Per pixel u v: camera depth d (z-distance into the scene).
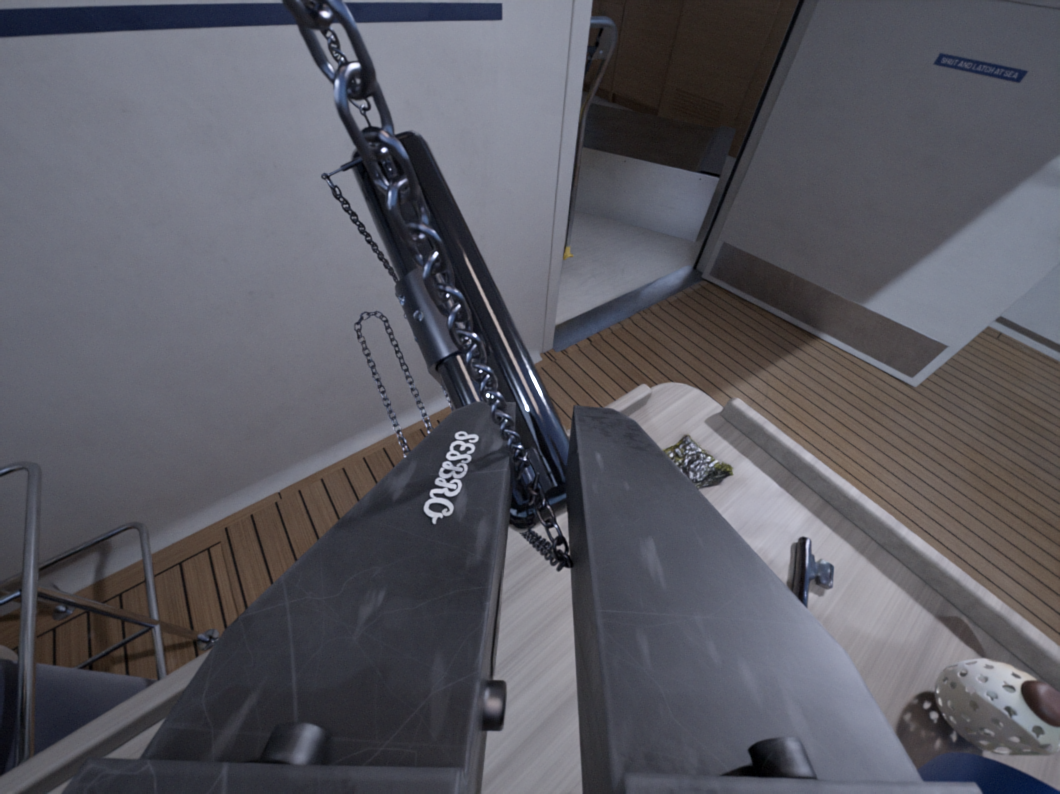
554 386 1.292
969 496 1.123
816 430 1.246
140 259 0.572
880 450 1.211
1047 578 0.978
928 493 1.121
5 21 0.384
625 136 2.066
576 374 1.334
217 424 0.814
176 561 0.874
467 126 0.742
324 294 0.780
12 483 0.648
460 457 0.080
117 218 0.529
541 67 0.755
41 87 0.424
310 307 0.779
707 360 1.425
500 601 0.074
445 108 0.698
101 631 0.779
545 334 1.330
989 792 0.145
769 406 1.299
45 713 0.454
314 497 0.991
